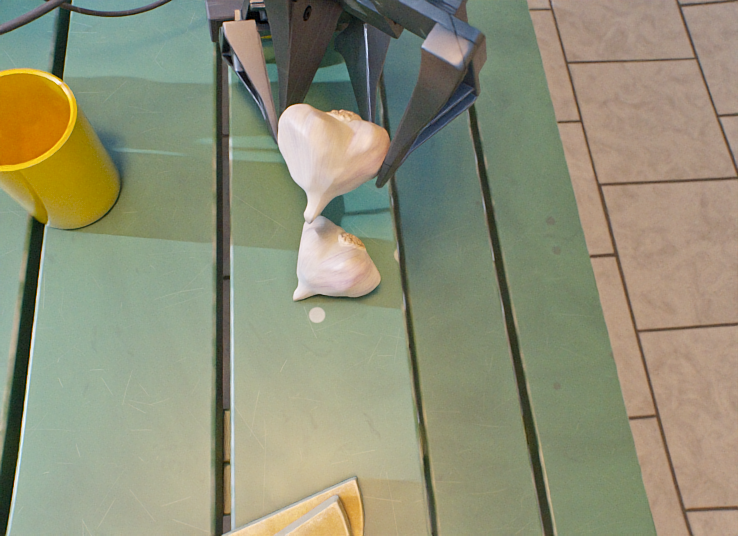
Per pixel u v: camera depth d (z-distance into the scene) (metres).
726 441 1.125
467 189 0.803
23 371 0.416
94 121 0.475
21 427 0.408
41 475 0.377
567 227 0.790
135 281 0.428
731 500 1.086
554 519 0.655
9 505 0.388
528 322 0.738
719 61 1.469
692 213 1.306
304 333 0.421
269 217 0.453
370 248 0.448
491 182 0.809
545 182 0.814
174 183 0.459
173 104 0.485
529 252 0.774
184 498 0.376
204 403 0.399
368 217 0.457
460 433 0.683
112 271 0.430
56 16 0.513
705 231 1.291
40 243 0.455
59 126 0.430
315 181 0.320
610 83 1.426
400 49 0.885
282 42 0.299
